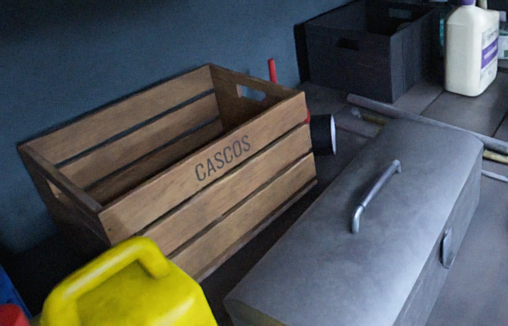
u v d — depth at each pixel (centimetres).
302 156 82.4
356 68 121.2
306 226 54.6
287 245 51.2
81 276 31.6
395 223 55.6
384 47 114.4
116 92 80.6
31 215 67.7
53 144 62.6
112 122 71.6
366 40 116.3
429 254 52.9
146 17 85.0
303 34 135.4
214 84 91.8
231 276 63.0
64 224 59.9
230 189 65.4
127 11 80.7
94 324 32.4
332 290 45.0
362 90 122.9
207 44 101.4
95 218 47.1
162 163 82.5
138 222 50.8
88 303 34.3
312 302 43.3
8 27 61.5
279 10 123.6
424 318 55.3
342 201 59.6
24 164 65.9
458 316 57.6
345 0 153.8
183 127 86.4
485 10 121.4
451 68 122.9
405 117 109.1
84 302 34.4
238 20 109.7
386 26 151.5
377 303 44.0
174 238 56.3
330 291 44.9
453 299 60.5
